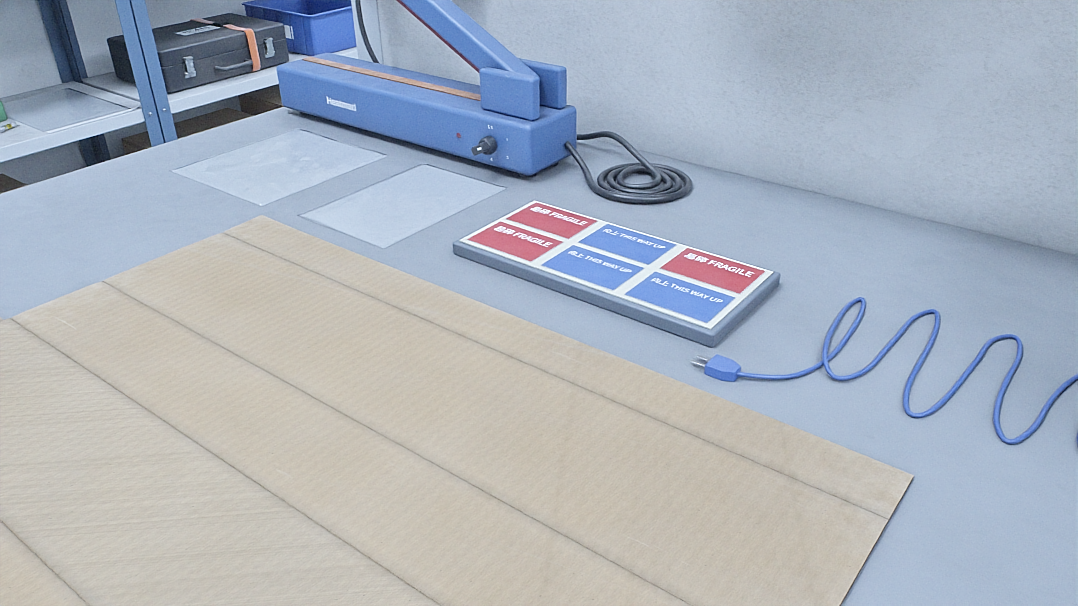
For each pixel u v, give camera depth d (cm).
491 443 51.4
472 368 58.2
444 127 91.0
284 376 57.7
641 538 44.6
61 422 53.5
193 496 47.6
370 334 62.1
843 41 77.3
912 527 45.5
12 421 53.7
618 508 46.5
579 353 59.6
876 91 77.4
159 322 63.9
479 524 45.5
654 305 63.3
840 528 45.0
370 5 112.5
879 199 81.3
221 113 280.3
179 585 42.1
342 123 101.8
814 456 50.0
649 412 53.8
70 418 53.9
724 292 64.9
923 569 43.0
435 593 41.6
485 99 87.5
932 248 73.7
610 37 92.2
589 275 67.3
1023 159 72.2
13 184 229.0
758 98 84.6
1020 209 74.0
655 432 52.1
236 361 59.3
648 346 60.9
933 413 53.9
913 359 59.1
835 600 41.0
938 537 44.9
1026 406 54.4
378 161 93.3
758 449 50.6
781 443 51.0
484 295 67.5
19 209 83.2
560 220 76.3
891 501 46.7
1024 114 70.8
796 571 42.5
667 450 50.6
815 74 80.1
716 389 56.4
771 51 81.8
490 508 46.6
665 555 43.5
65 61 247.4
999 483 48.3
